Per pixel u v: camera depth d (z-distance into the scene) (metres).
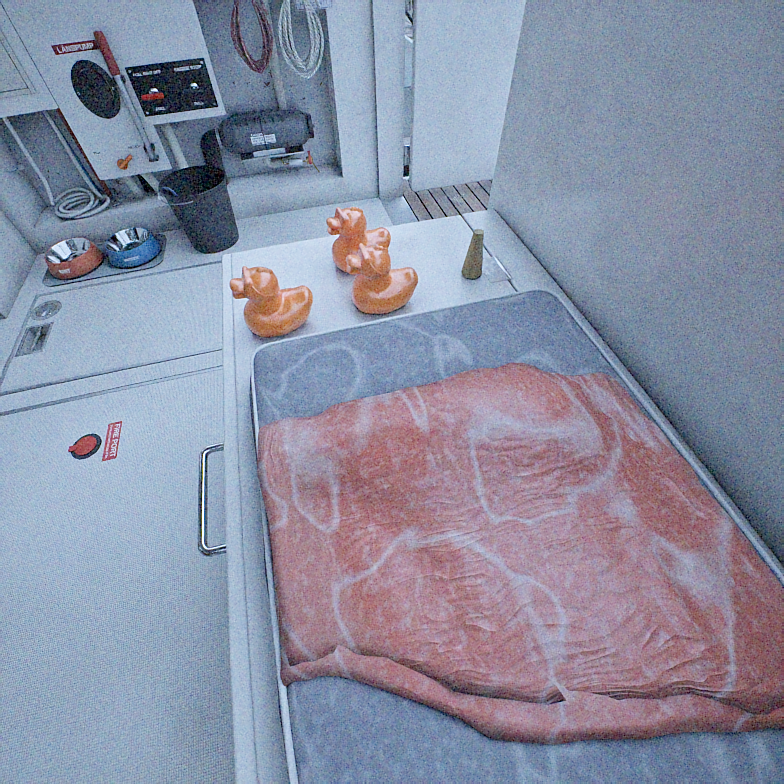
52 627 0.700
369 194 1.595
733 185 0.318
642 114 0.384
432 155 1.478
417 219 1.518
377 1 1.115
